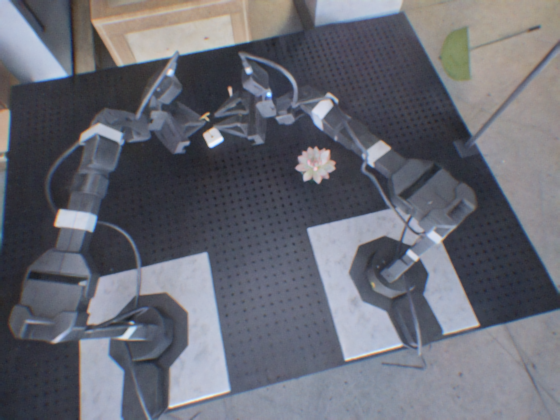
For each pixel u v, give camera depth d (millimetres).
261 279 988
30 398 884
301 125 1189
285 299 965
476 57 2382
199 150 1159
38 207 1089
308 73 1278
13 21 1766
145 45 1773
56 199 1099
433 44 2437
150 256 1021
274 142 1165
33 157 1161
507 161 2067
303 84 1258
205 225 1055
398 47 1317
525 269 984
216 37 1830
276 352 913
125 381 830
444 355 1667
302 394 1615
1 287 995
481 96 2255
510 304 955
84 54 2304
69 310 515
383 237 1002
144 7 1602
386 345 899
